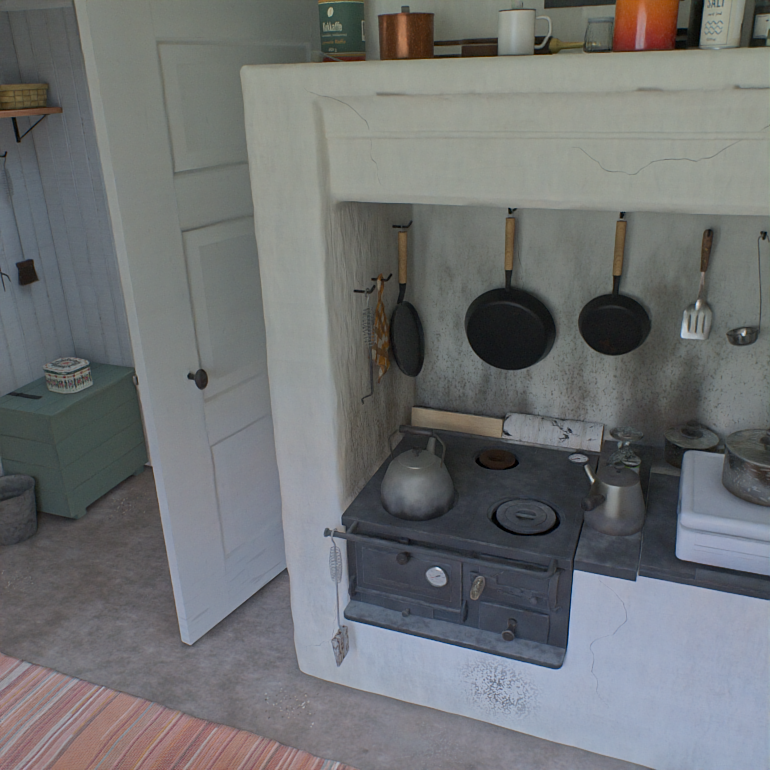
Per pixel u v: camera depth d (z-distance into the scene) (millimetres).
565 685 1956
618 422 2315
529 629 1927
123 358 3372
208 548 2389
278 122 1665
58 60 2924
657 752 1928
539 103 1491
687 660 1798
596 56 1400
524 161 1566
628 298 2116
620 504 1843
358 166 1700
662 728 1896
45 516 3158
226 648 2404
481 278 2304
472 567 1934
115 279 3222
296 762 1994
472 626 2006
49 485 3060
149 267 1988
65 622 2540
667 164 1471
